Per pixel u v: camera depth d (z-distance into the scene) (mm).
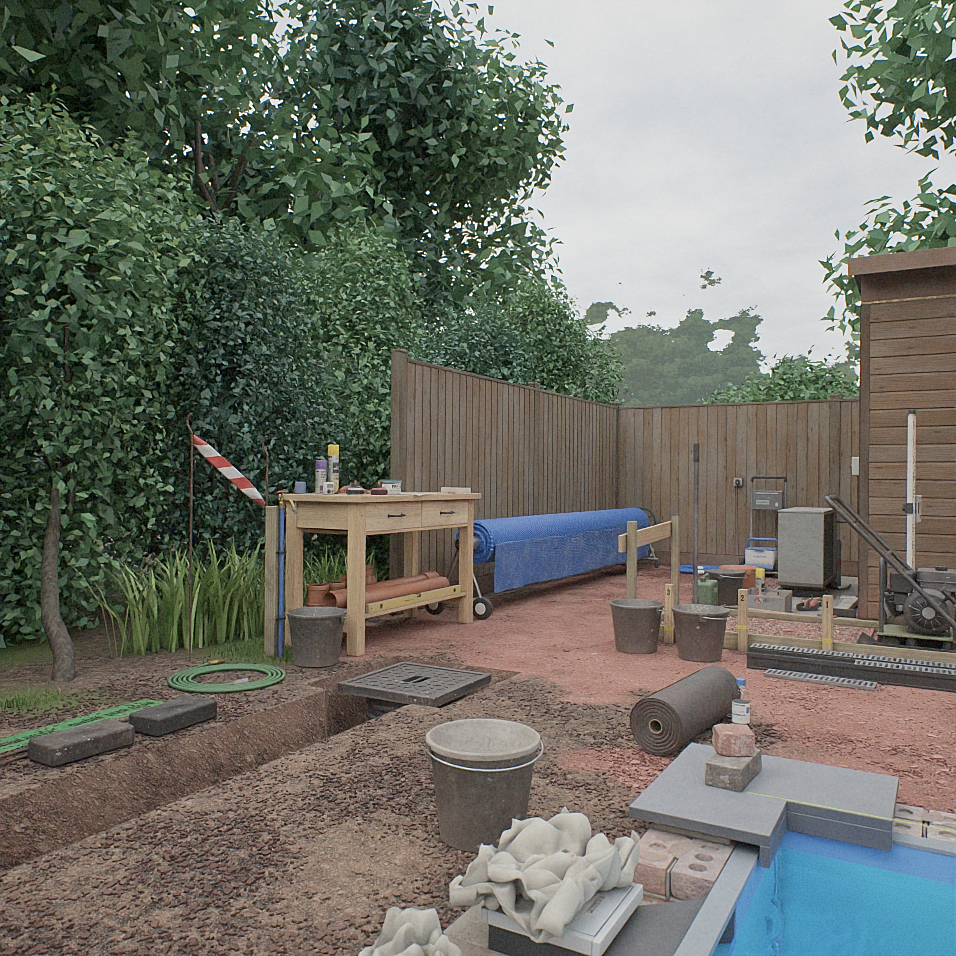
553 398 7996
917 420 5576
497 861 1736
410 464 5867
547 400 7886
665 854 1997
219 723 3193
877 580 5689
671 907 1764
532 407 7598
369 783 2584
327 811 2361
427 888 1917
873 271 5555
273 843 2152
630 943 1625
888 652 4282
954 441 5468
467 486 6567
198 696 3569
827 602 4374
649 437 9377
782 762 2481
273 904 1847
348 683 3822
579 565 7164
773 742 3011
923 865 2055
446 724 2318
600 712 3397
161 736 3028
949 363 5485
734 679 3308
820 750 2940
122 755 2811
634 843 1814
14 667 4091
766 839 1972
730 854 2010
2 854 2429
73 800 2626
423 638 4924
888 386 5664
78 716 3274
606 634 5101
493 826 2099
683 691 2984
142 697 3554
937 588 4301
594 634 5102
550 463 7952
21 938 1705
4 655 4358
